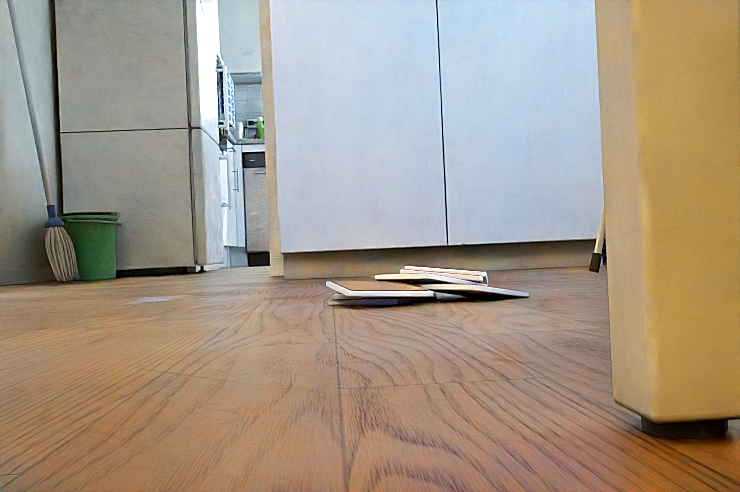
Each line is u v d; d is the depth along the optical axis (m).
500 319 0.676
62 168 3.681
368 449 0.249
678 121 0.238
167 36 3.713
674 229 0.238
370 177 2.045
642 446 0.238
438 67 2.058
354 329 0.645
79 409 0.341
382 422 0.288
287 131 2.035
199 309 1.000
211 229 3.879
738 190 0.239
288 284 1.754
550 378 0.366
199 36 3.767
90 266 3.296
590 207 2.076
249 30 5.969
